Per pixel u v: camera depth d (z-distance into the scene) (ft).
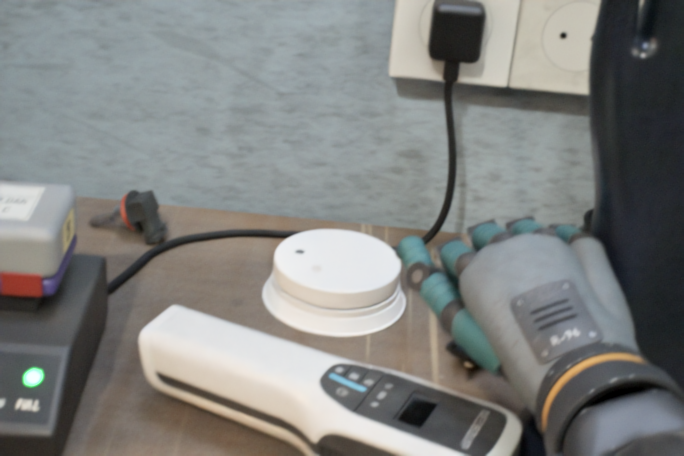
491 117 2.884
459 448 1.888
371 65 2.837
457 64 2.629
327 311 2.488
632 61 1.772
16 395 2.016
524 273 1.860
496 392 2.360
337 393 1.991
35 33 2.846
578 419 1.604
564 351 1.752
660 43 1.773
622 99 1.794
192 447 2.122
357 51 2.823
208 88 2.889
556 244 1.903
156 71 2.875
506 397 2.347
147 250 2.769
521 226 2.031
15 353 2.063
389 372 2.066
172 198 3.038
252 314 2.550
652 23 1.771
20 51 2.870
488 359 1.859
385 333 2.525
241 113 2.915
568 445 1.600
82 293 2.247
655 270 1.951
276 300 2.556
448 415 1.966
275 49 2.832
